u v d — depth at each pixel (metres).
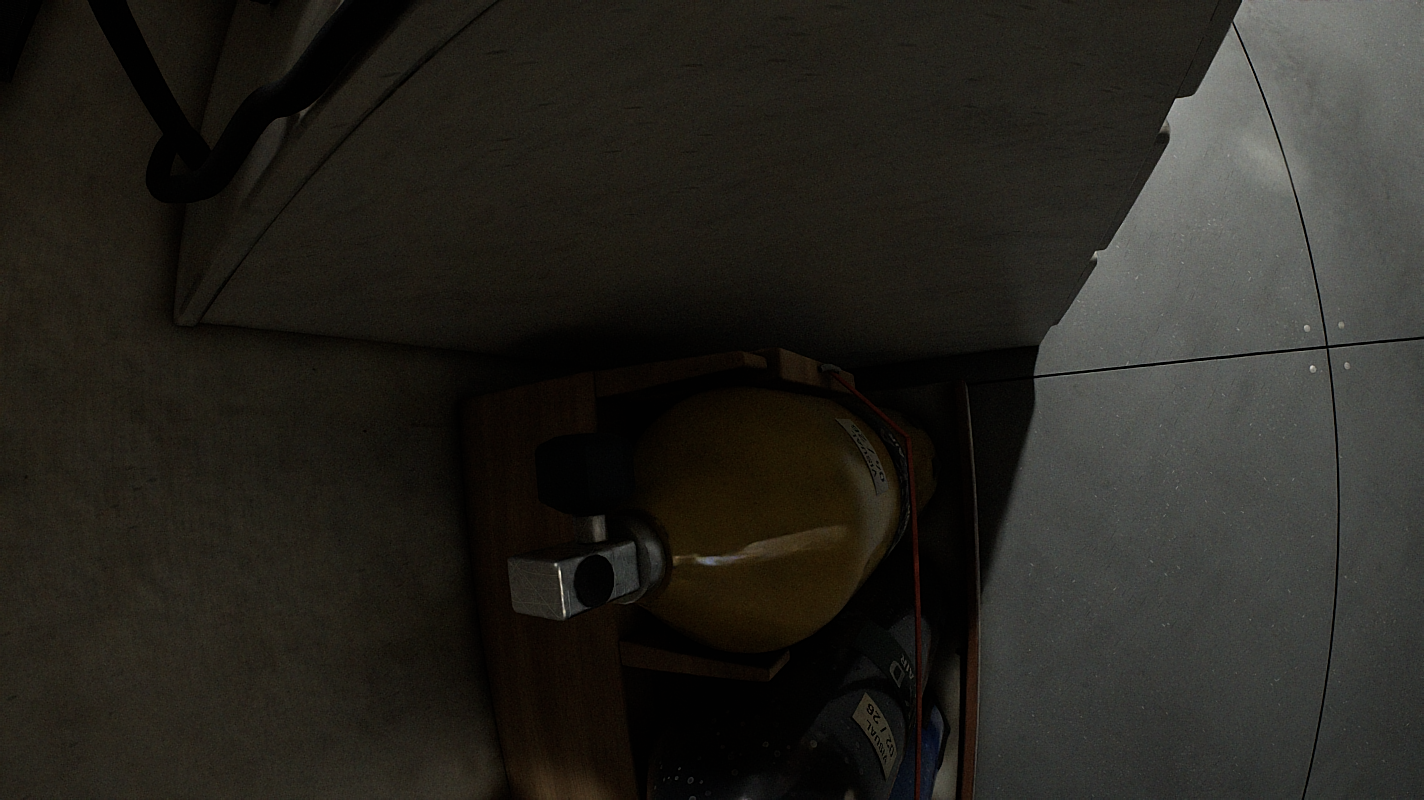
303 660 0.334
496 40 0.122
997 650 0.783
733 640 0.304
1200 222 0.615
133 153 0.234
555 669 0.435
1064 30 0.122
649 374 0.379
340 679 0.358
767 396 0.325
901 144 0.197
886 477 0.377
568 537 0.421
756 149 0.199
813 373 0.437
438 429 0.476
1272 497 0.572
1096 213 0.259
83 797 0.173
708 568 0.255
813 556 0.283
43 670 0.174
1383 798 0.418
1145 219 0.659
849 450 0.319
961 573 0.726
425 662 0.431
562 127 0.170
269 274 0.242
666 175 0.215
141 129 0.237
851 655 0.418
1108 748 0.681
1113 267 0.690
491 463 0.469
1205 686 0.611
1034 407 0.759
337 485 0.382
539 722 0.450
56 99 0.179
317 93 0.113
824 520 0.287
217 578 0.288
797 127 0.184
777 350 0.374
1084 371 0.727
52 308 0.198
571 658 0.425
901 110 0.172
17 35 0.135
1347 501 0.507
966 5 0.117
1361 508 0.494
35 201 0.180
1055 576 0.741
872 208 0.261
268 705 0.302
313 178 0.167
